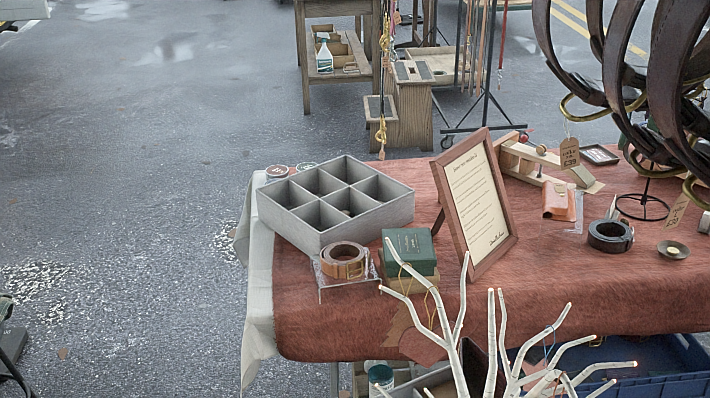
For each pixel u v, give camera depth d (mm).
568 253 1664
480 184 1611
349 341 1522
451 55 4964
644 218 1789
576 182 1865
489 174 1641
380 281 1579
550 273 1593
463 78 4220
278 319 1477
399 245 1535
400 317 779
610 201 1883
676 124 356
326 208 1738
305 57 4191
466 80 4460
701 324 1619
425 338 737
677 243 1666
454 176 1536
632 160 474
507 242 1671
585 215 1820
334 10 4075
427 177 2029
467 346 1128
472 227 1578
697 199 396
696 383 1889
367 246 1709
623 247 1649
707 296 1583
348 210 1843
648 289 1558
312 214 1757
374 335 1522
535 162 2102
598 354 2079
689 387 1894
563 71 531
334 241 1632
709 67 491
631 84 486
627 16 407
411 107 3724
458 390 705
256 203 1915
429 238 1558
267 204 1758
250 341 1469
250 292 1555
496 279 1576
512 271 1603
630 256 1648
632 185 1961
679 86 342
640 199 1844
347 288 1558
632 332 1608
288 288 1562
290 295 1539
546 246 1693
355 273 1512
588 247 1686
